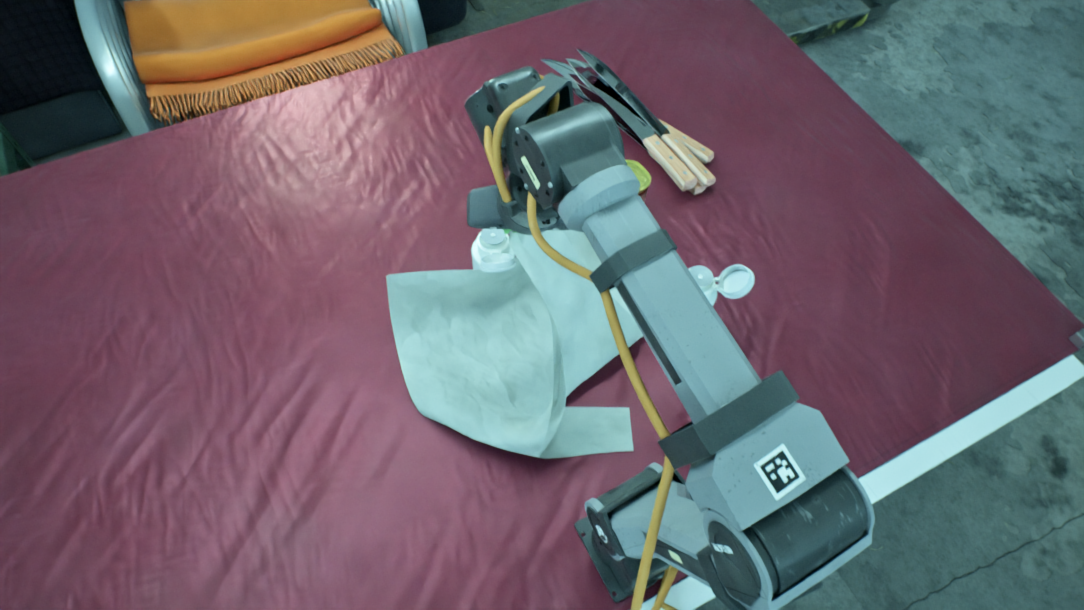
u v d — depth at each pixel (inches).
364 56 56.56
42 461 32.24
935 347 37.13
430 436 33.56
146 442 32.90
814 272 39.42
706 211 41.48
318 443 33.18
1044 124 94.33
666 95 46.61
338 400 34.37
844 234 40.94
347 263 38.64
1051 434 70.52
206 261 38.38
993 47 102.58
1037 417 71.46
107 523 30.89
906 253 40.36
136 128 50.94
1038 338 37.65
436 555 30.70
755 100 46.66
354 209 40.64
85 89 81.26
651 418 17.26
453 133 44.09
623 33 49.83
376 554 30.63
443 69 47.18
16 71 76.97
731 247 40.14
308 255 38.83
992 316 38.29
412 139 43.70
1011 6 108.14
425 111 45.03
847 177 43.31
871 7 101.11
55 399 33.86
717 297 38.31
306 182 41.58
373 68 47.00
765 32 50.46
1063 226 85.07
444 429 33.77
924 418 34.95
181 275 37.85
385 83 46.27
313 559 30.42
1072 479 68.09
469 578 30.24
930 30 104.23
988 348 37.21
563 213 17.98
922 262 40.06
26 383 34.24
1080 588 62.63
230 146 42.88
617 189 17.37
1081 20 106.89
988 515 65.88
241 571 30.06
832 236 40.83
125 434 33.07
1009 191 87.74
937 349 37.07
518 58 48.03
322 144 43.22
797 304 38.26
